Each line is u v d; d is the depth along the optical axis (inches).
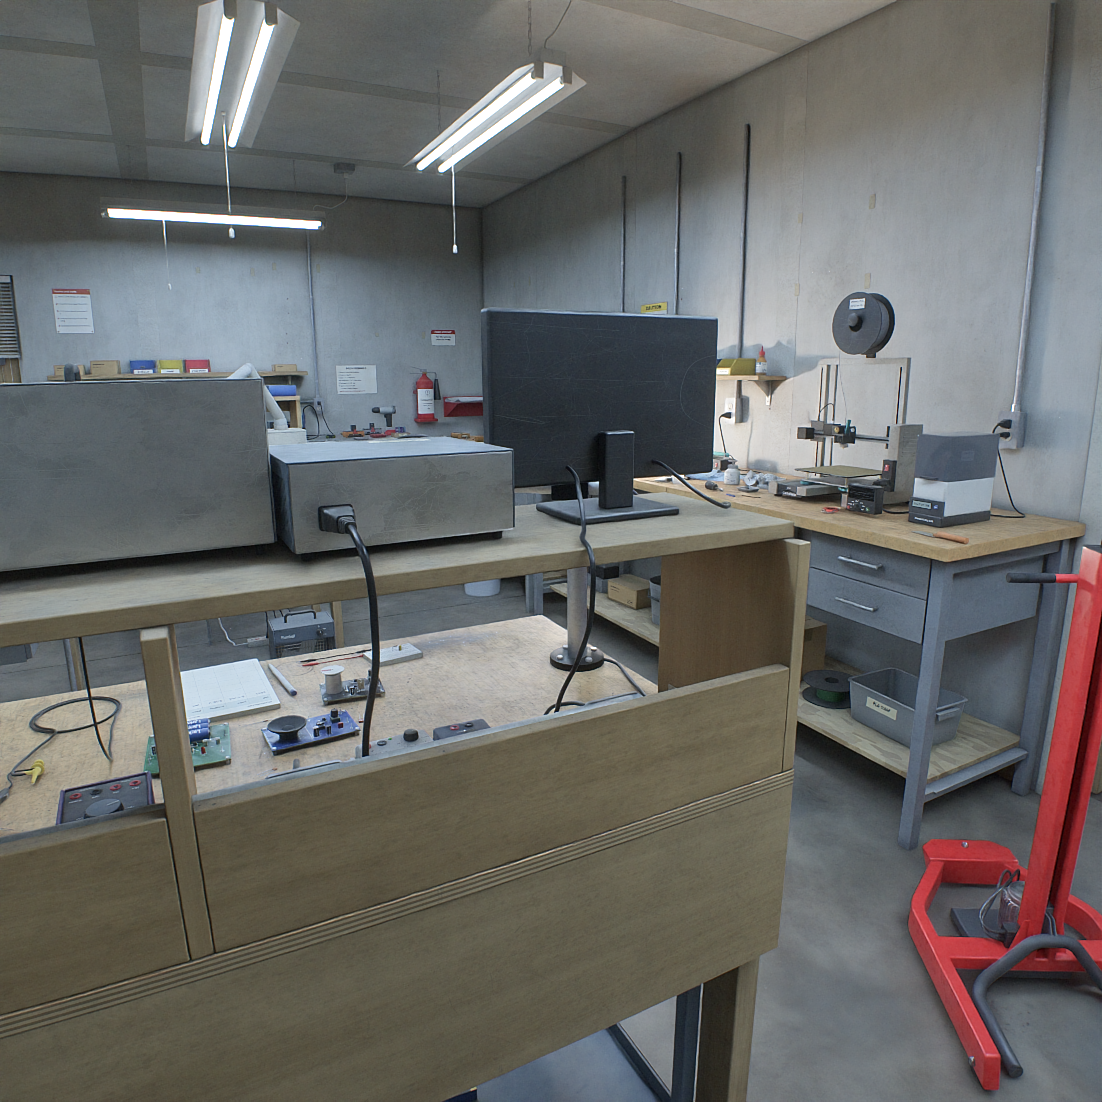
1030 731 89.91
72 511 24.12
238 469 26.31
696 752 31.73
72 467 23.88
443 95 133.42
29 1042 21.21
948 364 97.66
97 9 96.56
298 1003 25.18
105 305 186.41
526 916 29.10
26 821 30.54
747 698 32.53
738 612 36.21
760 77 120.87
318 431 207.70
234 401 25.81
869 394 109.56
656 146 147.63
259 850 23.56
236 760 35.92
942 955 61.93
